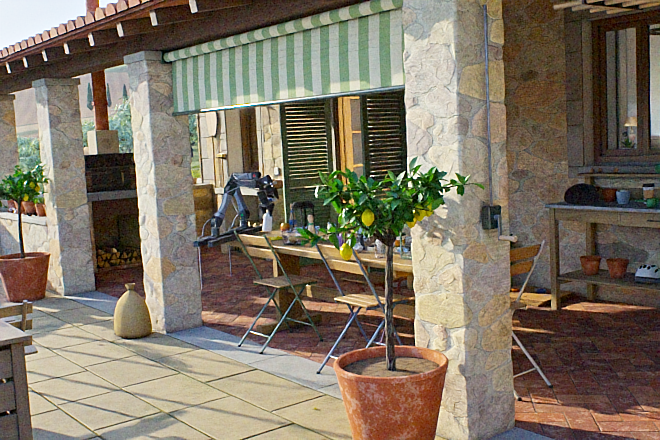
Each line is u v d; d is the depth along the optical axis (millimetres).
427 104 3843
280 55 5113
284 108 9180
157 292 6498
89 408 4689
